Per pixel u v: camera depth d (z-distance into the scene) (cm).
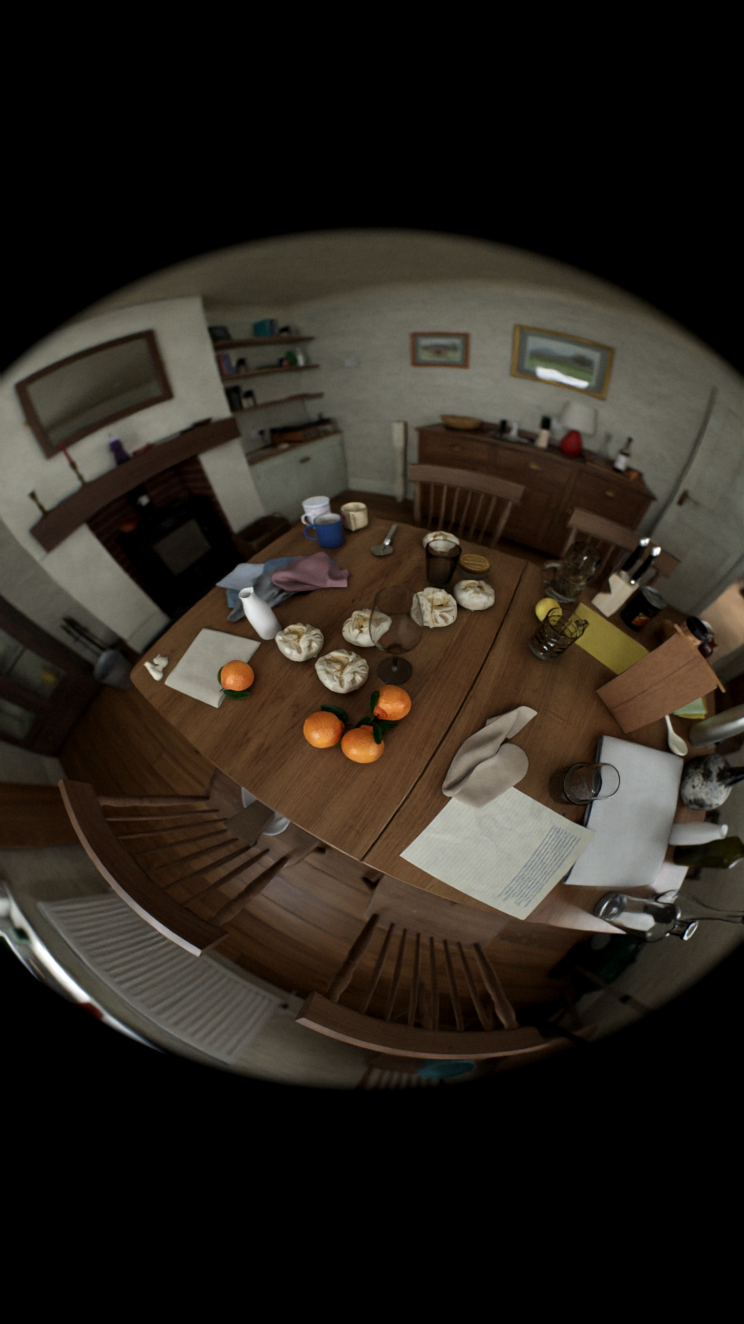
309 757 46.7
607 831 32.3
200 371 71.3
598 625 58.2
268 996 37.9
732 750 61.1
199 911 73.0
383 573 71.1
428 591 59.3
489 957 57.5
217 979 37.5
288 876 87.7
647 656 35.6
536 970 46.3
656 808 32.2
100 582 111.1
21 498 44.1
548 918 25.8
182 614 171.6
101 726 127.5
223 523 173.8
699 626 39.0
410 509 228.8
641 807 33.3
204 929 21.7
